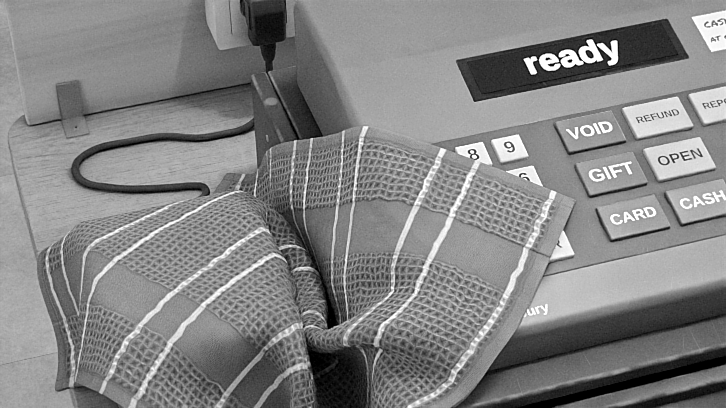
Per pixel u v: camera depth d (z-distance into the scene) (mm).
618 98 1226
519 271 1120
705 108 1219
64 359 1269
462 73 1231
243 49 1524
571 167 1184
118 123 1506
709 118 1214
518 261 1124
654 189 1176
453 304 1105
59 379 1265
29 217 1408
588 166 1181
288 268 1210
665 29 1269
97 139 1489
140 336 1128
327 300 1227
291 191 1277
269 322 1139
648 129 1205
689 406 1117
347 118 1210
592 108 1219
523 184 1164
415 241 1134
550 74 1234
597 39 1258
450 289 1112
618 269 1134
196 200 1257
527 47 1250
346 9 1289
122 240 1207
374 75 1226
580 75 1236
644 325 1132
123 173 1451
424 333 1091
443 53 1243
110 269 1181
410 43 1252
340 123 1235
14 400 2524
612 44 1256
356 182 1183
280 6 1428
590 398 1111
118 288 1164
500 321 1099
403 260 1129
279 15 1432
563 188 1172
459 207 1149
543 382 1103
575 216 1158
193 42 1503
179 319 1137
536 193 1160
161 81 1517
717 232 1156
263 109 1354
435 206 1148
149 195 1427
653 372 1120
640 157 1193
